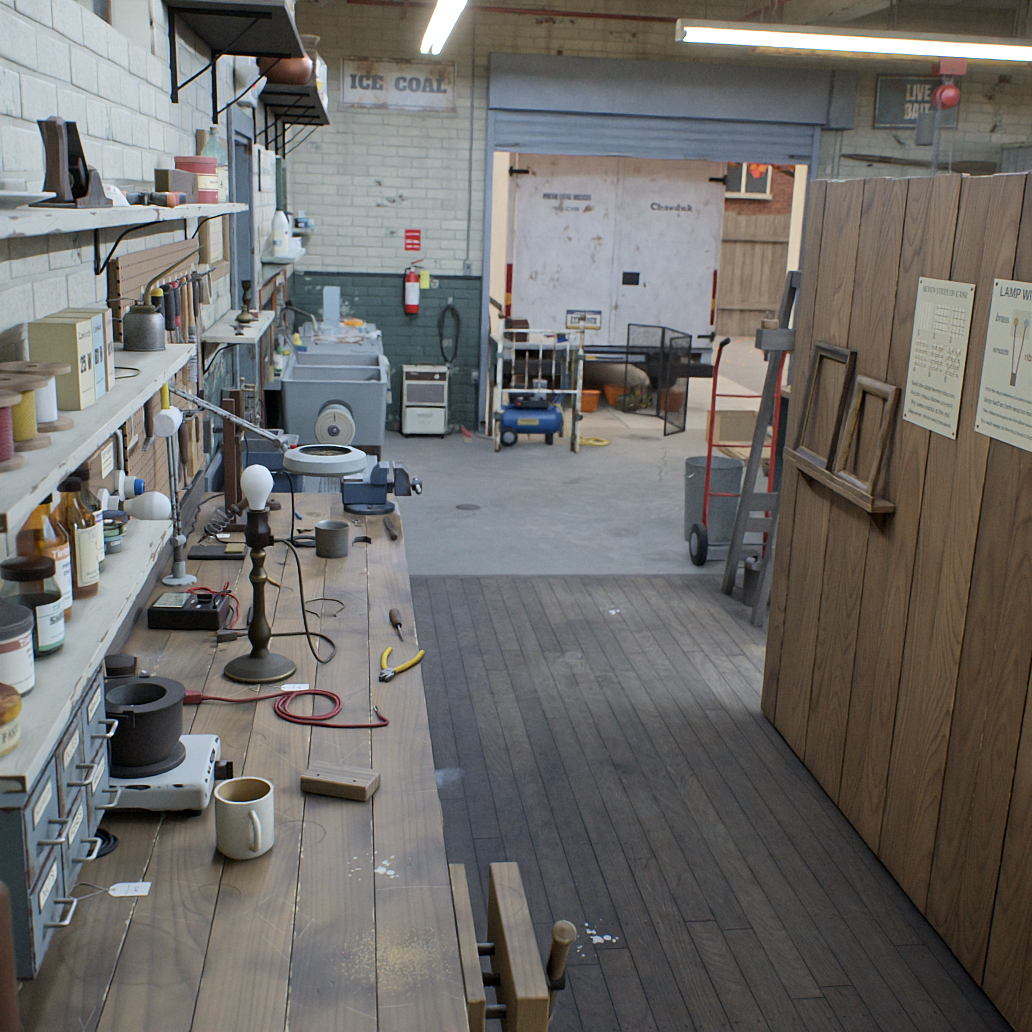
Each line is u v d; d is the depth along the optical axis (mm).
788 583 4181
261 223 6140
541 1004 1405
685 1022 2754
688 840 3550
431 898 1591
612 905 3205
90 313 1717
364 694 2237
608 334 10918
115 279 2365
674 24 9169
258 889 1597
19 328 1750
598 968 2937
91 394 1655
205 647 2439
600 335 10911
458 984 1418
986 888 2857
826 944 3069
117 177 2464
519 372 10895
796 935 3102
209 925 1514
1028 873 2683
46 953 1447
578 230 10647
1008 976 2763
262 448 4175
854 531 3623
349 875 1637
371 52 8948
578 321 10849
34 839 1257
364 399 6336
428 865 1670
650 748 4146
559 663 4885
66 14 2025
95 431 1477
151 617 2523
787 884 3337
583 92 9013
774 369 5583
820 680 3890
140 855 1668
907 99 9517
